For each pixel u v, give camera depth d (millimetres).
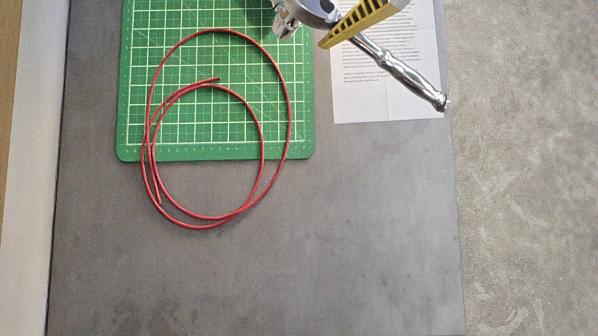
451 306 747
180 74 809
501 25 1805
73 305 745
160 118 791
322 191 777
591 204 1689
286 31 585
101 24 827
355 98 805
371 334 739
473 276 1644
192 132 791
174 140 789
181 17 827
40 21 743
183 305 746
